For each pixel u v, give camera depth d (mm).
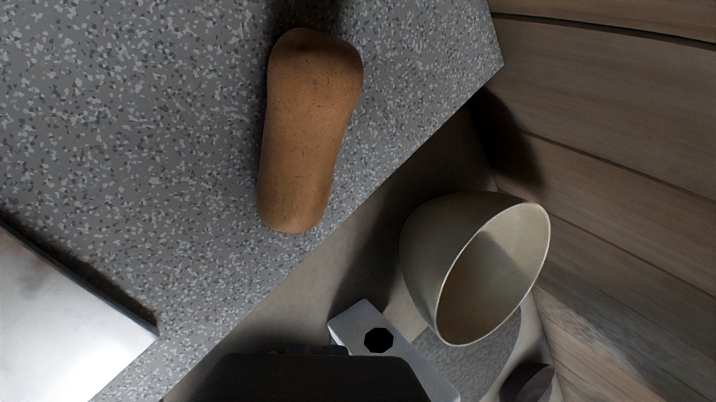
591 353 792
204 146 256
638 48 257
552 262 631
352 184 336
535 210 445
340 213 342
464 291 527
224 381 52
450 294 524
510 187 554
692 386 538
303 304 461
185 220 269
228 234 292
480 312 507
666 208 345
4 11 170
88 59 201
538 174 476
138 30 208
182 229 271
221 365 58
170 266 277
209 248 288
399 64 311
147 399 311
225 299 314
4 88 184
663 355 548
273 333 455
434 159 480
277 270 330
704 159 275
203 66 235
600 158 373
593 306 624
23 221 213
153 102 228
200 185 265
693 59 230
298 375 56
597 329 678
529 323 858
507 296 508
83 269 244
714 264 341
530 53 342
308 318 475
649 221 377
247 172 280
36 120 198
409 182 473
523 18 320
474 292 525
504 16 335
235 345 431
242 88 254
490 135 495
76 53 196
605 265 505
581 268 564
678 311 441
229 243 295
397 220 489
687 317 434
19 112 192
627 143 329
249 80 254
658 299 459
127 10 201
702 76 232
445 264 382
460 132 485
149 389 309
